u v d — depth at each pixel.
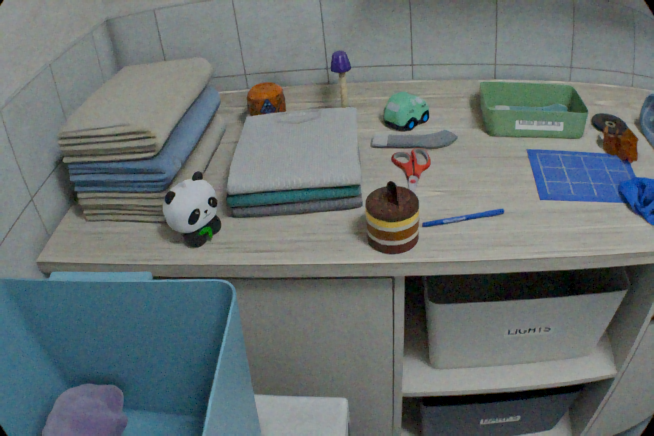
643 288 0.908
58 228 0.971
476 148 1.044
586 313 0.950
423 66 1.171
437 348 1.047
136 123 0.838
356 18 1.114
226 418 0.452
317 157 0.933
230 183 0.897
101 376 0.635
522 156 1.006
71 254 0.899
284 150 0.965
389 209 0.788
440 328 0.997
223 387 0.445
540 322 0.973
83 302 0.556
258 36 1.160
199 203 0.840
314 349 0.991
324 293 0.890
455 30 1.107
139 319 0.562
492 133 1.070
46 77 0.915
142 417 0.665
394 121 1.117
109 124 0.855
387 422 1.150
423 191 0.943
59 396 0.590
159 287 0.531
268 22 1.137
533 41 1.096
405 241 0.805
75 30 1.011
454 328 0.995
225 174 1.058
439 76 1.182
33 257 0.885
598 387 1.119
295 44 1.166
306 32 1.146
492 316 0.964
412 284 1.324
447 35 1.117
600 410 1.106
